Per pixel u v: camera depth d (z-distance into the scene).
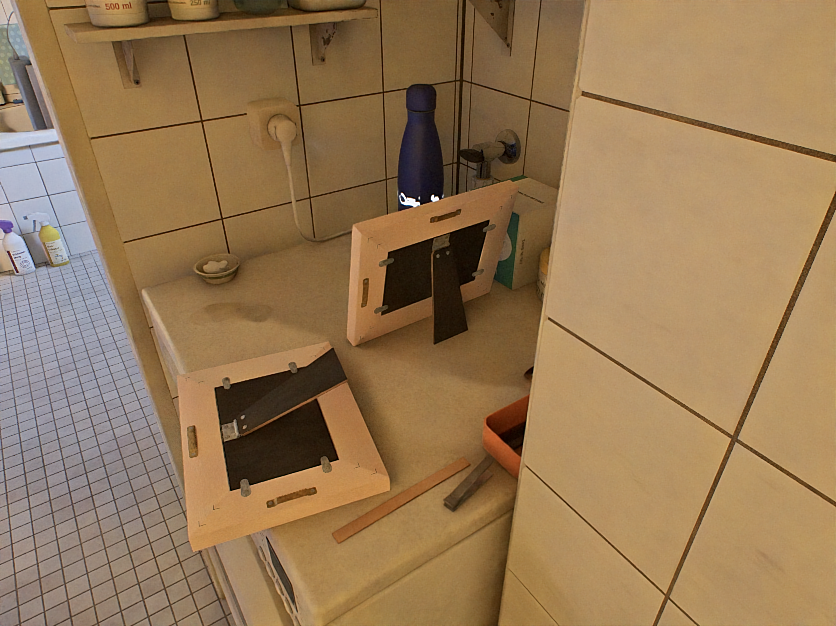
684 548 0.367
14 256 2.544
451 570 0.545
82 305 2.389
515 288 0.851
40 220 2.546
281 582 0.566
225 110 0.838
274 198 0.945
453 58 1.013
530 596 0.557
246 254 0.963
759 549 0.318
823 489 0.276
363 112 0.963
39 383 1.979
